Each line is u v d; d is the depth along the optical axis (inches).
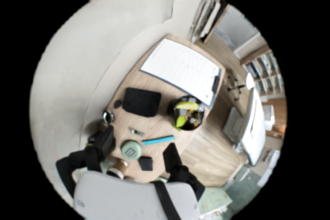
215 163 40.26
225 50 37.58
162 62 9.75
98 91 7.25
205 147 40.21
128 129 10.22
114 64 6.96
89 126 8.32
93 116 8.47
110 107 10.22
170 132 10.09
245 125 15.36
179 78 9.76
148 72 9.86
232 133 34.64
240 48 24.07
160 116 10.08
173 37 9.70
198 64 9.62
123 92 10.12
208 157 40.30
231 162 39.84
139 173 10.38
